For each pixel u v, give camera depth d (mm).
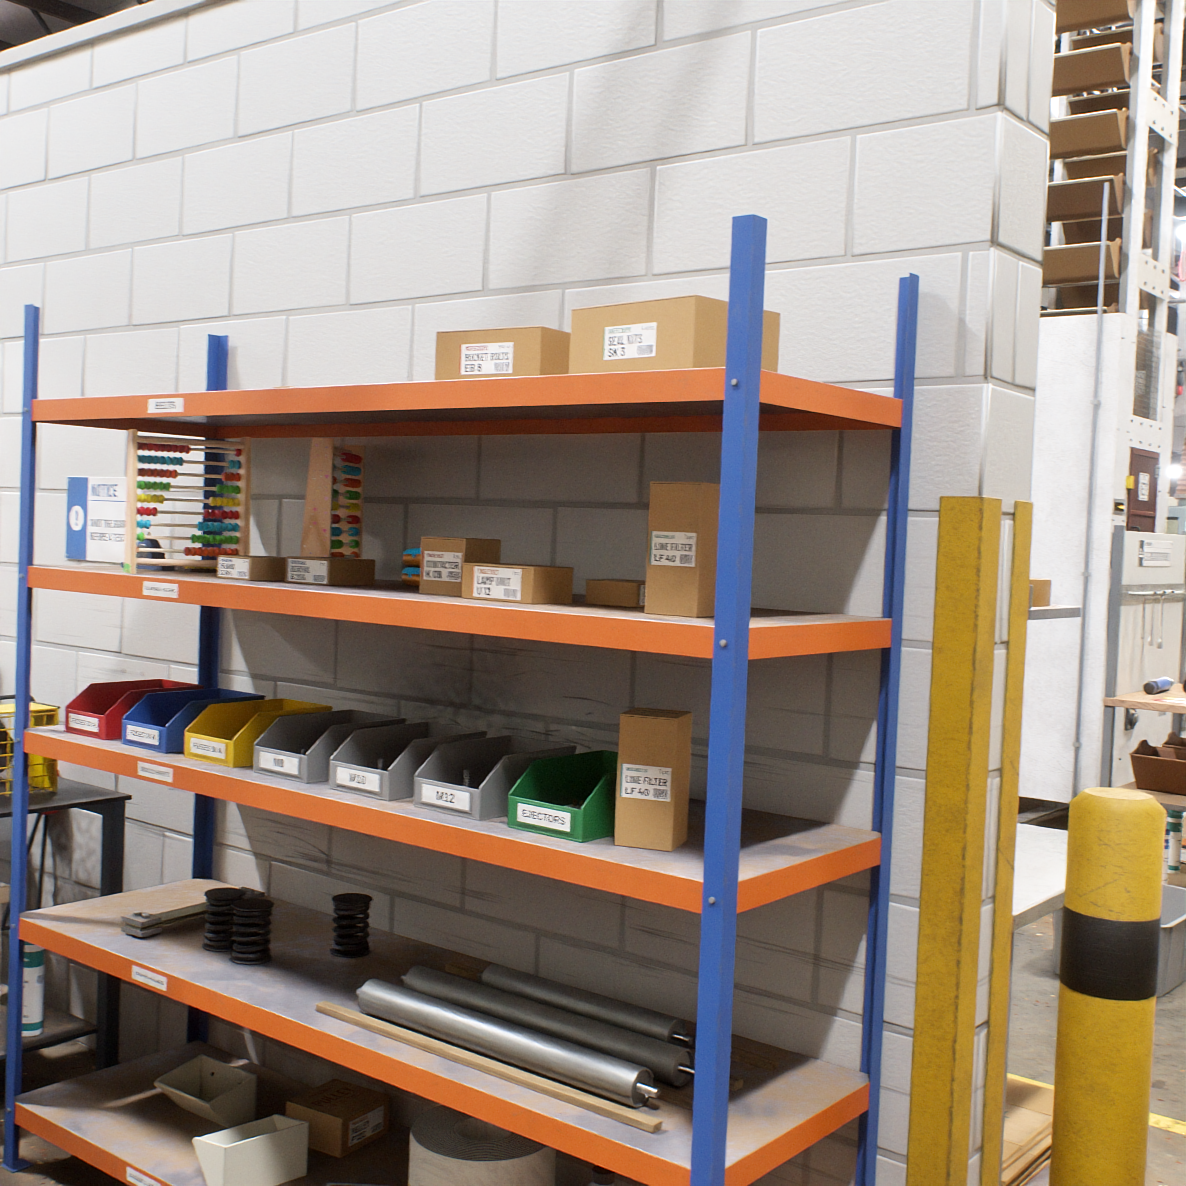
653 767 2118
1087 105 7170
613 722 2678
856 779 2363
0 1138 3207
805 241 2417
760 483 2473
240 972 2725
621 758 2134
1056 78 6862
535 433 2771
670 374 1972
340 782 2480
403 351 3022
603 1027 2336
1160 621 5491
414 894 3011
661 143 2601
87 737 2961
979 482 2226
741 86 2494
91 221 3745
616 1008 2445
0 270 4026
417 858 3004
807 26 2412
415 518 3002
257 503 3326
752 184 2481
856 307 2357
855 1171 2367
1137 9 6675
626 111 2650
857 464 2357
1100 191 6709
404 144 3017
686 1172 1963
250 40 3332
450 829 2240
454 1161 2412
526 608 2163
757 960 2484
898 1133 2319
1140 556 5452
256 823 3334
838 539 2381
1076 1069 2169
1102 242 6578
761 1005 2480
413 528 3006
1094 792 2193
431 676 2974
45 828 3866
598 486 2697
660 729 2113
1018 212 2271
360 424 3081
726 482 1913
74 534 3795
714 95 2529
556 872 2105
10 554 4002
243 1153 2660
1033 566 6816
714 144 2530
